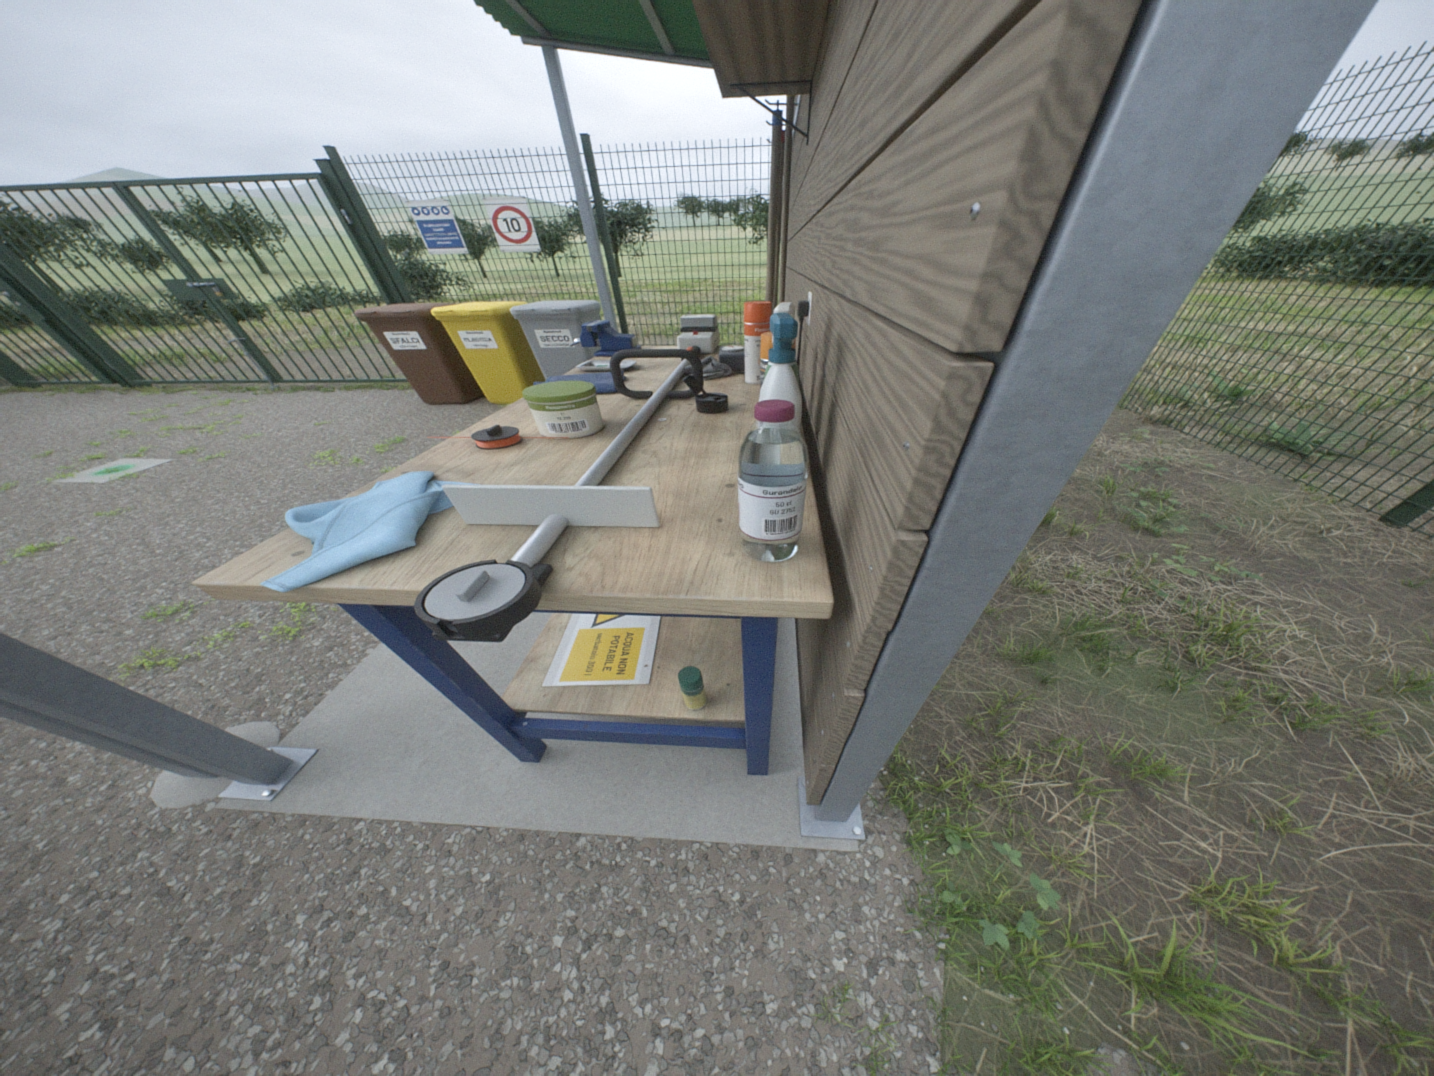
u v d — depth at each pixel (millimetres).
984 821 864
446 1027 645
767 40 838
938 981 675
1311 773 929
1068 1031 628
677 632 1044
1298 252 11960
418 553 491
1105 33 136
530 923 745
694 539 503
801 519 434
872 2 401
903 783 911
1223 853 810
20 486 2347
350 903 774
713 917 746
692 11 1716
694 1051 620
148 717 756
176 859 837
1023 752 981
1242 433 2582
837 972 686
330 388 4070
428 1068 612
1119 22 134
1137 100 142
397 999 670
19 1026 655
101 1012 666
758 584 431
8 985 693
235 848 851
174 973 701
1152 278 177
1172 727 1025
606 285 2816
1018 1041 622
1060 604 1389
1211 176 154
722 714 854
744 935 725
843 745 573
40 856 847
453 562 475
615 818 880
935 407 229
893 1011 649
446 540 513
